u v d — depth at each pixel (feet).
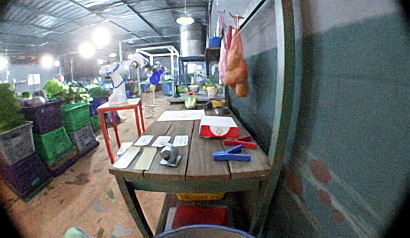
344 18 0.489
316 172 0.788
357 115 0.499
